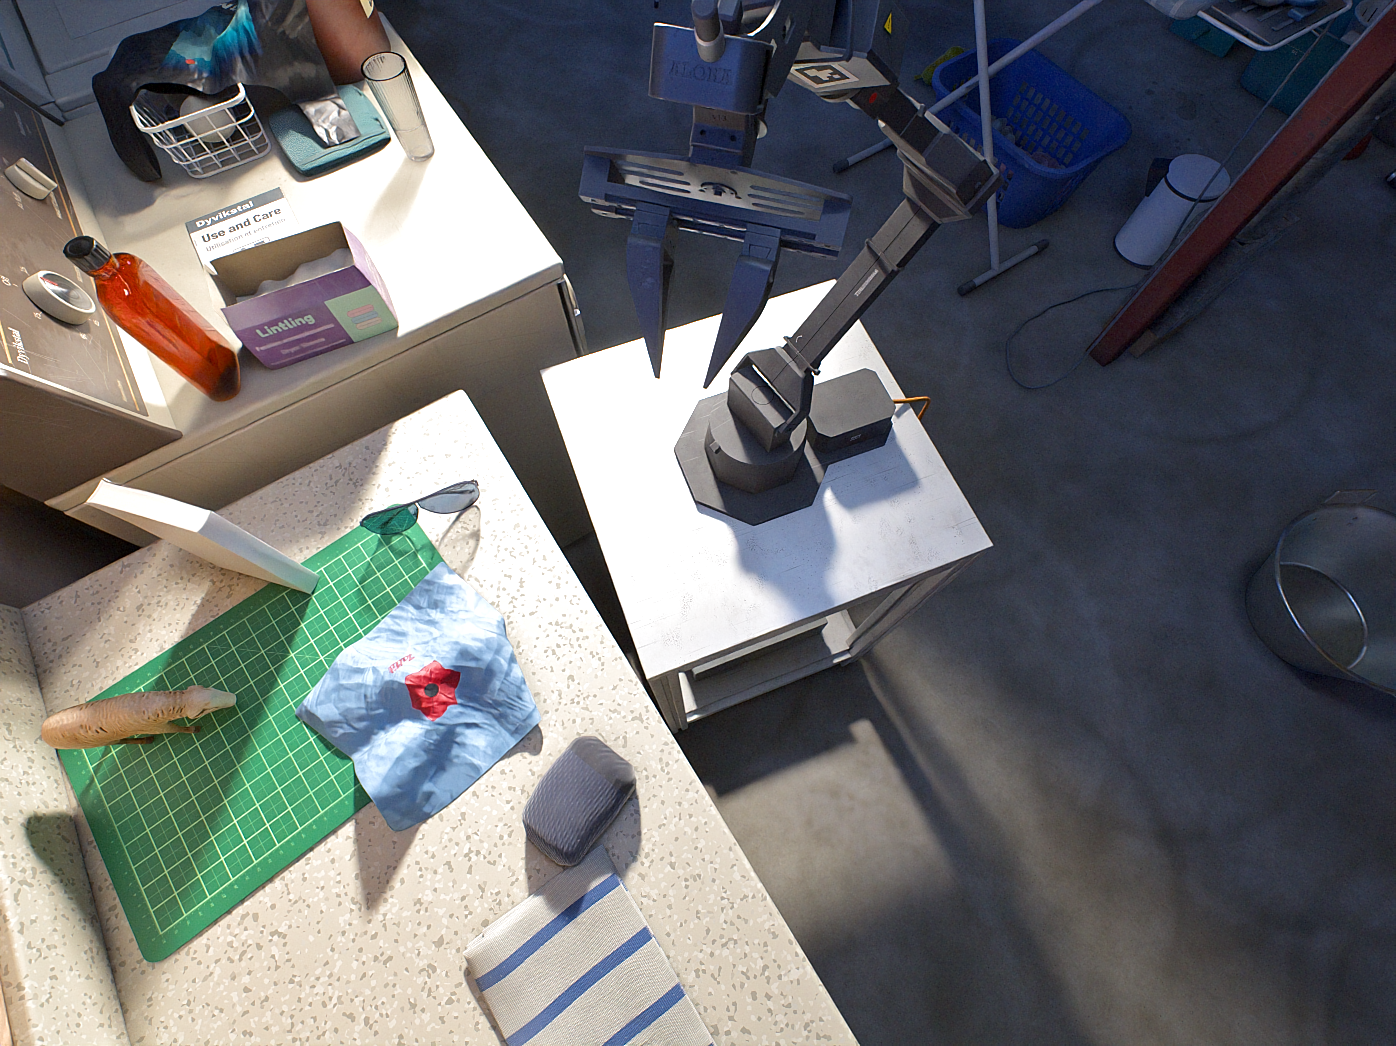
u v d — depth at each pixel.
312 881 0.676
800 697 1.575
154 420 0.789
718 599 0.817
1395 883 1.422
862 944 1.379
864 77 0.400
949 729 1.546
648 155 0.343
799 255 2.114
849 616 1.512
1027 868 1.433
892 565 0.834
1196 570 1.699
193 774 0.713
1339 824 1.467
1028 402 1.897
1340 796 1.489
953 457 1.828
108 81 0.911
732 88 0.264
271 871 0.677
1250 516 1.758
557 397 0.932
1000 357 1.959
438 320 0.879
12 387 0.650
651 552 0.841
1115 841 1.454
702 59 0.260
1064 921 1.395
